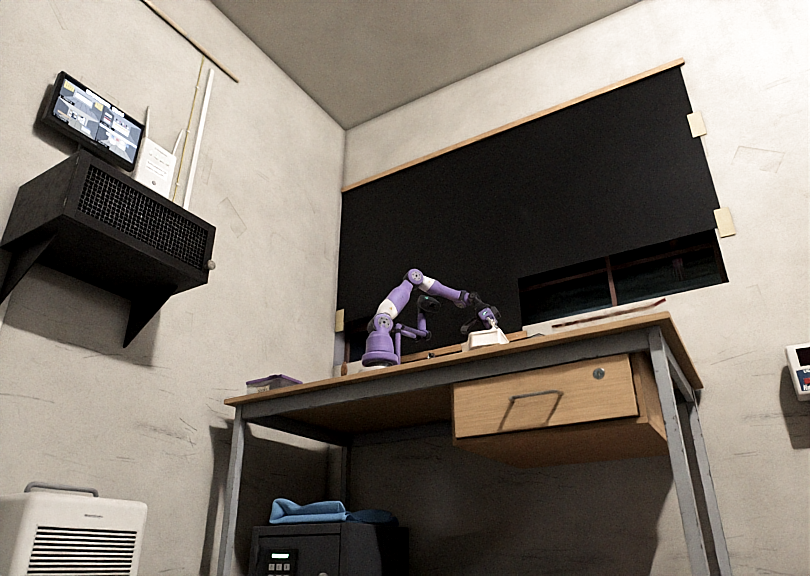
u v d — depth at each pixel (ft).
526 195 8.202
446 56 9.322
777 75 6.929
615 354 4.531
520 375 4.862
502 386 4.911
